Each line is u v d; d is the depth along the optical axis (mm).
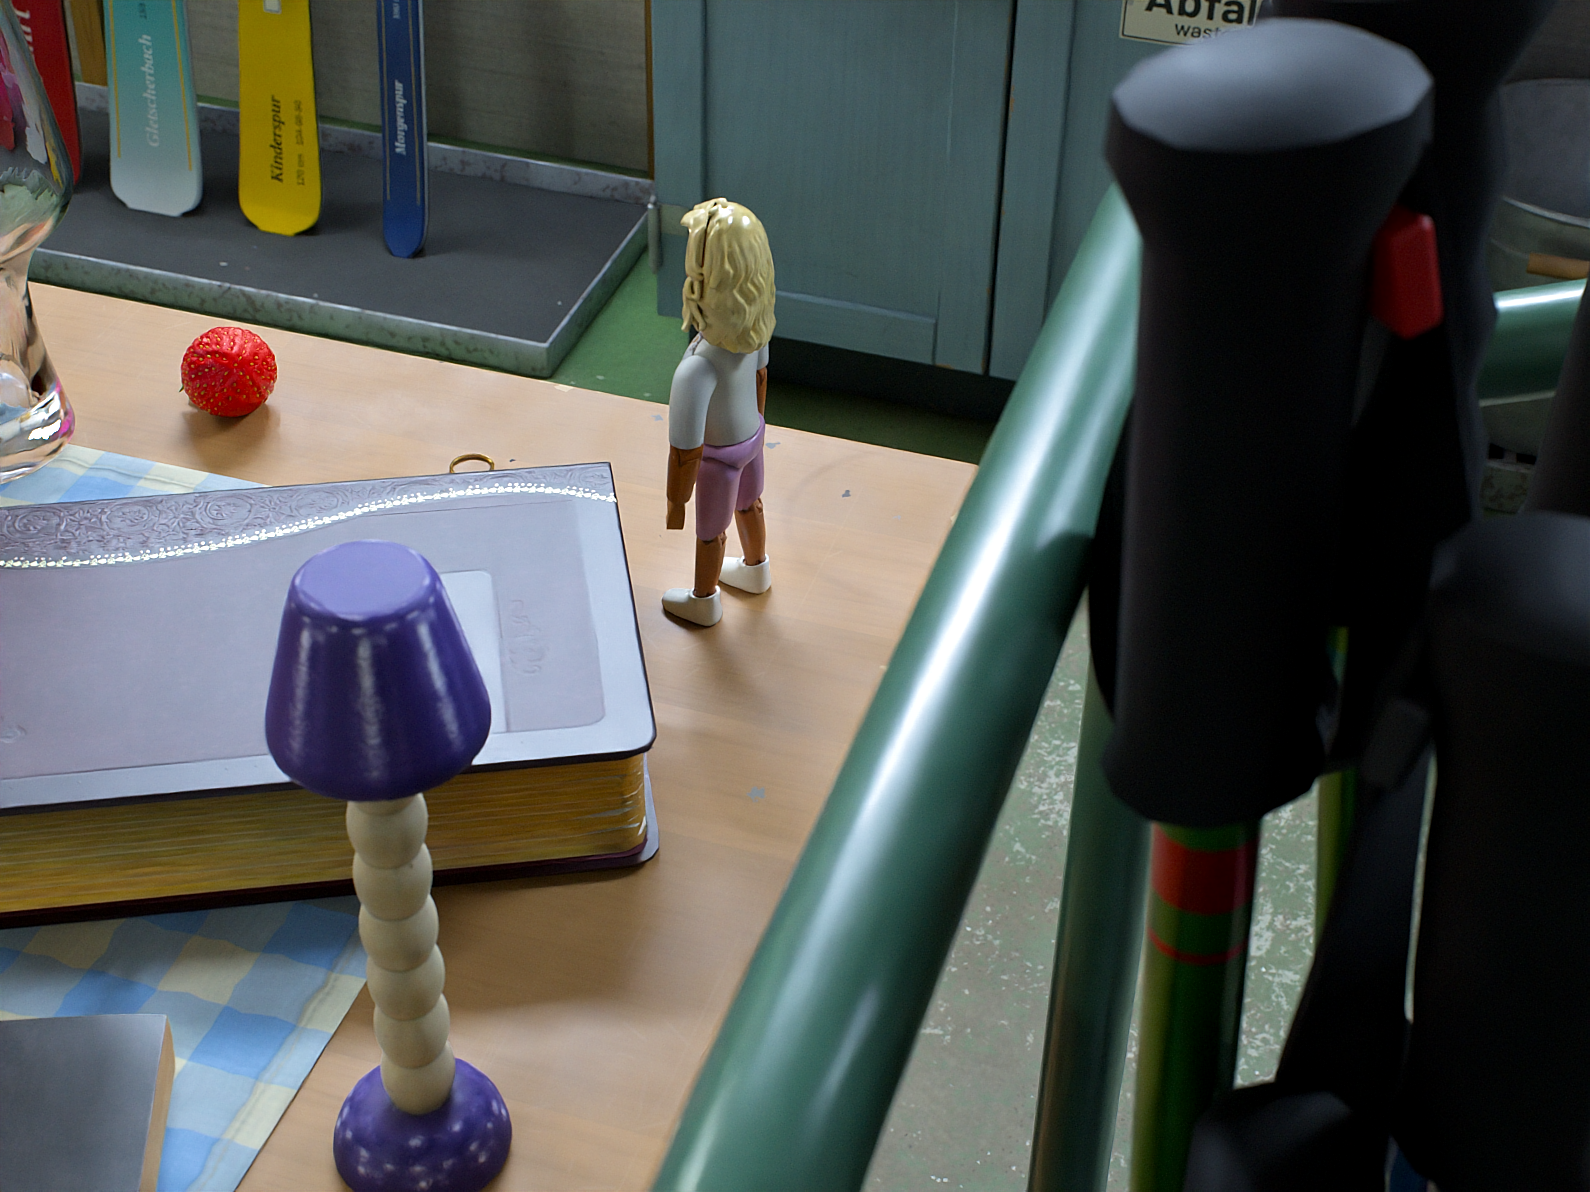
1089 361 430
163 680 649
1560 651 284
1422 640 300
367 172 2534
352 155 2563
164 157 2435
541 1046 608
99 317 875
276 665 490
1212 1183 344
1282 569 308
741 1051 304
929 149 2005
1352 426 307
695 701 714
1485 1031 330
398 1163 562
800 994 310
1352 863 327
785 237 2097
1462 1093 340
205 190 2496
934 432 2194
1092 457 411
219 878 642
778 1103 296
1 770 620
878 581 761
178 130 2417
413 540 701
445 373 851
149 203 2456
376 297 2337
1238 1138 348
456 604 678
